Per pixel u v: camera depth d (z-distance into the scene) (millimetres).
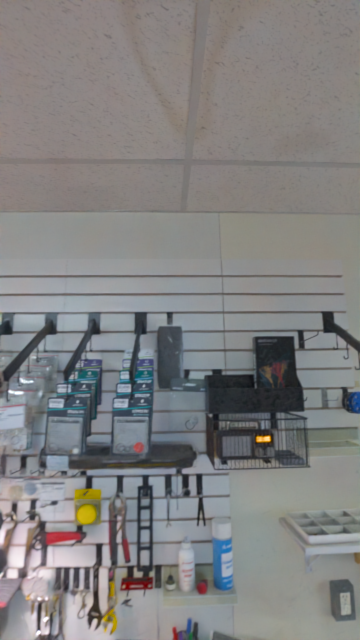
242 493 1233
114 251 1396
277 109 892
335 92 836
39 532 1120
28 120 917
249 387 1284
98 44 709
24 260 1356
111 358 1293
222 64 760
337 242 1440
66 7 633
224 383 1283
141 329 1269
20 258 1376
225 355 1312
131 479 1211
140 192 1286
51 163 1101
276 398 1176
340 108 887
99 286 1346
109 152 1057
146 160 1095
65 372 929
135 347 1079
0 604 988
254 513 1221
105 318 1322
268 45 715
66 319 1315
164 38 699
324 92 836
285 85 817
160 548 1170
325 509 1232
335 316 1356
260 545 1200
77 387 1020
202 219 1438
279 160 1104
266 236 1433
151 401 1022
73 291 1338
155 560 1162
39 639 1117
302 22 666
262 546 1200
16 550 1152
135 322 1320
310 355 1322
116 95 842
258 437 1034
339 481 1252
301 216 1458
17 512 1174
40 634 1045
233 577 1177
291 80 802
